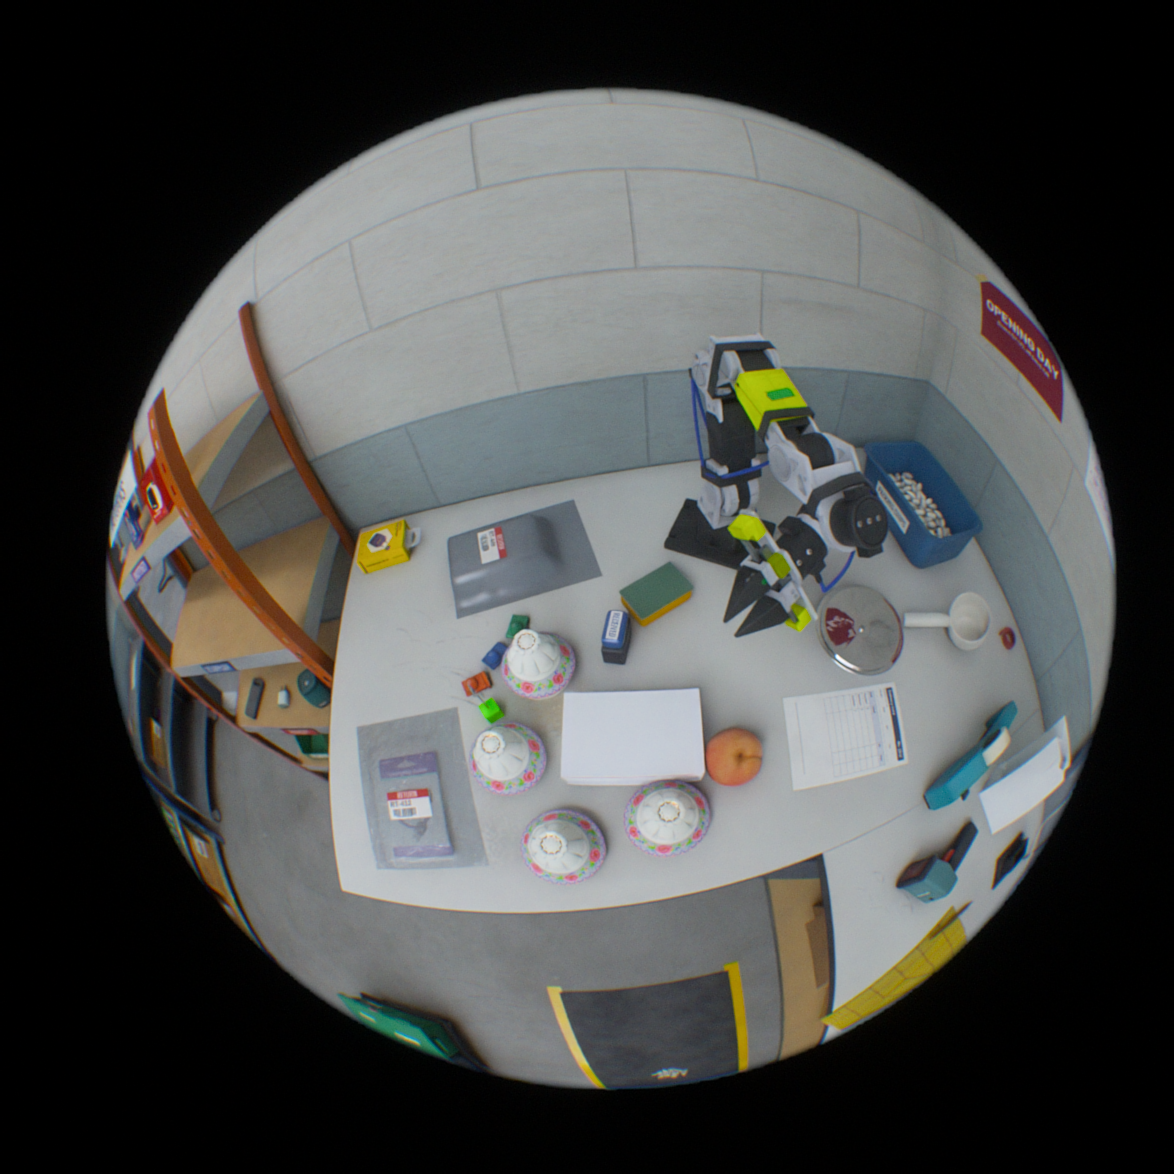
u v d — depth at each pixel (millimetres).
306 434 703
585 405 813
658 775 547
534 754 593
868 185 323
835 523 441
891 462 851
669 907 1158
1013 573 643
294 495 812
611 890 504
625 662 706
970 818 446
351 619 795
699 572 790
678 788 547
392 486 873
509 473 914
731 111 206
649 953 1051
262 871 1093
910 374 779
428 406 744
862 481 416
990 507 698
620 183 437
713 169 402
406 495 902
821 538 472
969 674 607
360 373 642
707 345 733
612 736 583
